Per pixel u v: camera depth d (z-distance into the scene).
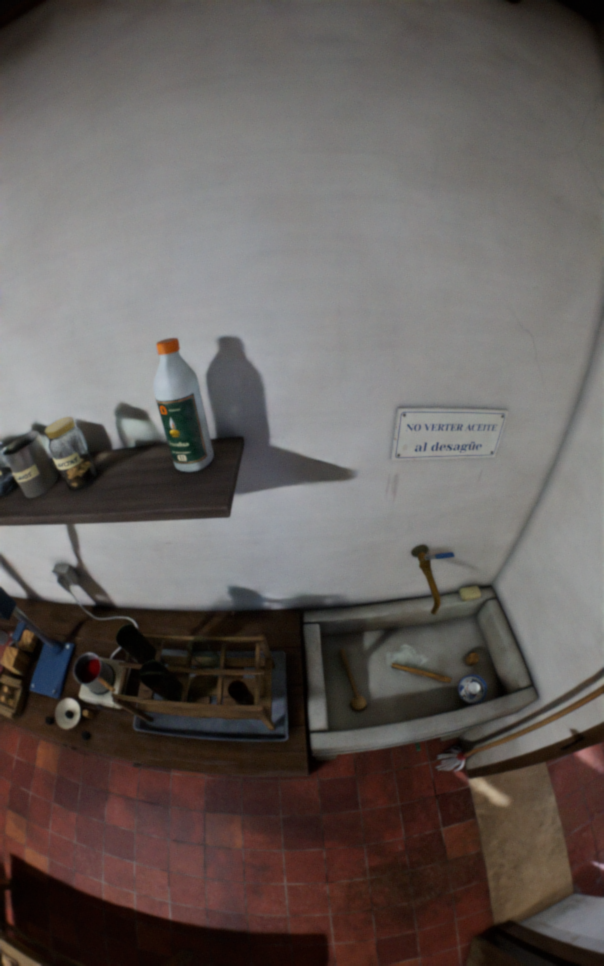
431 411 0.692
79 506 0.529
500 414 0.703
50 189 0.297
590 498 0.682
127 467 0.627
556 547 0.829
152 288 0.486
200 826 1.002
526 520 0.979
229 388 0.637
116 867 0.689
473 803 1.051
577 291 0.504
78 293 0.457
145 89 0.210
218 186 0.383
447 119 0.295
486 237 0.454
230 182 0.381
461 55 0.175
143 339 0.547
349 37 0.173
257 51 0.191
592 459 0.666
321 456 0.761
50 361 0.533
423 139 0.331
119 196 0.355
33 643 0.929
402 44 0.177
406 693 1.013
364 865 0.861
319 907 0.672
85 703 0.805
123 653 0.983
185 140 0.310
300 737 0.800
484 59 0.170
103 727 0.752
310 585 1.088
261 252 0.474
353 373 0.638
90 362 0.555
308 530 0.915
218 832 0.989
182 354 0.579
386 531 0.942
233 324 0.555
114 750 0.698
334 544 0.961
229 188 0.388
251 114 0.293
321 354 0.609
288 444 0.734
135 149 0.299
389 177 0.389
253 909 0.645
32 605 1.086
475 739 1.193
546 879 0.546
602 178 0.302
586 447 0.685
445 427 0.720
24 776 0.933
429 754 1.318
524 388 0.670
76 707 0.774
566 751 0.610
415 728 0.805
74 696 0.815
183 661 0.885
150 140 0.294
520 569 1.022
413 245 0.474
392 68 0.224
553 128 0.254
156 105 0.244
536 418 0.725
